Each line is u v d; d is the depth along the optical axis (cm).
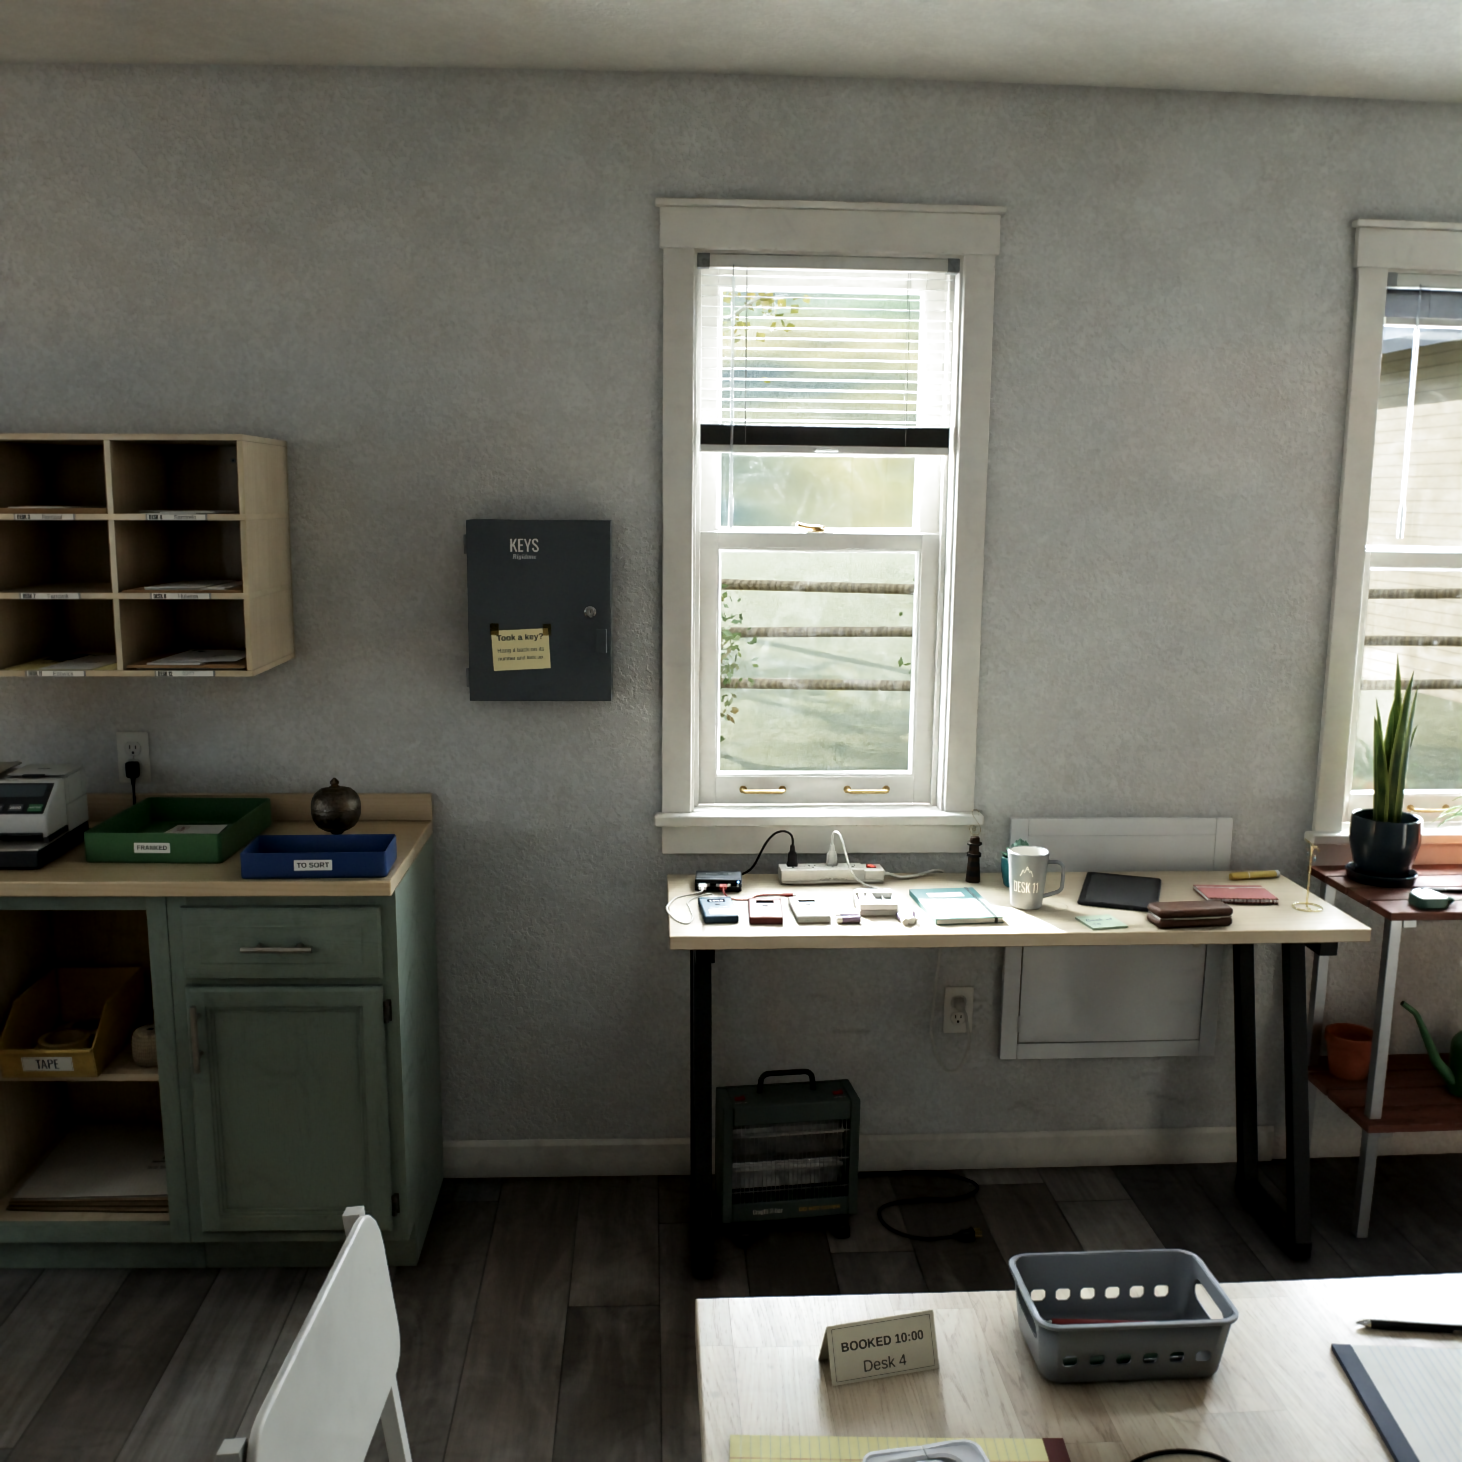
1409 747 292.4
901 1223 296.6
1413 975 320.3
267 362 282.1
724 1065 314.4
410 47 261.7
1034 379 291.5
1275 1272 277.5
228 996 255.8
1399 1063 314.6
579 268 282.4
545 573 283.0
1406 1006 293.8
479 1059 310.9
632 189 280.2
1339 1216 299.6
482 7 239.9
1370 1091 285.6
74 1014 293.9
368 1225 144.9
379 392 284.4
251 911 253.7
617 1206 302.7
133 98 271.7
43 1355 245.3
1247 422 295.5
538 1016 309.9
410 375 284.2
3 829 257.9
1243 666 304.9
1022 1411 123.6
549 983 308.6
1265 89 280.8
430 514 289.3
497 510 290.0
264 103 273.3
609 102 277.0
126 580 261.3
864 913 273.1
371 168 276.6
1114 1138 322.0
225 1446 109.5
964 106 281.0
